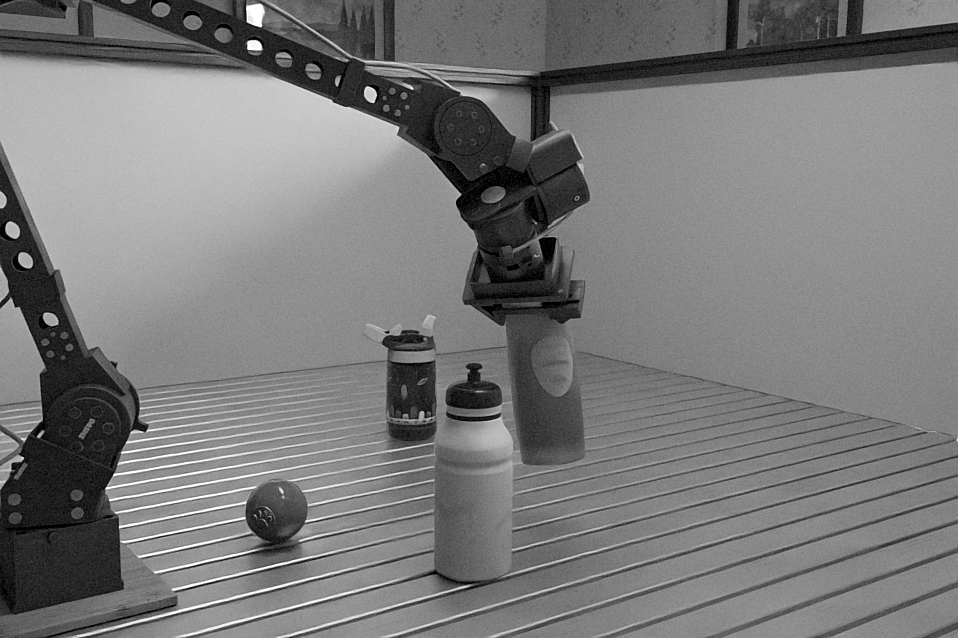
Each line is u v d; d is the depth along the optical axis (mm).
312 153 1933
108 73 1709
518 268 998
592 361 2082
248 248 1882
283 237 1919
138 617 894
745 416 1629
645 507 1188
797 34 2774
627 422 1584
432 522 1132
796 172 1710
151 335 1799
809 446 1456
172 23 879
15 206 869
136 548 1053
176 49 1738
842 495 1239
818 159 1674
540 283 1001
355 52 3192
